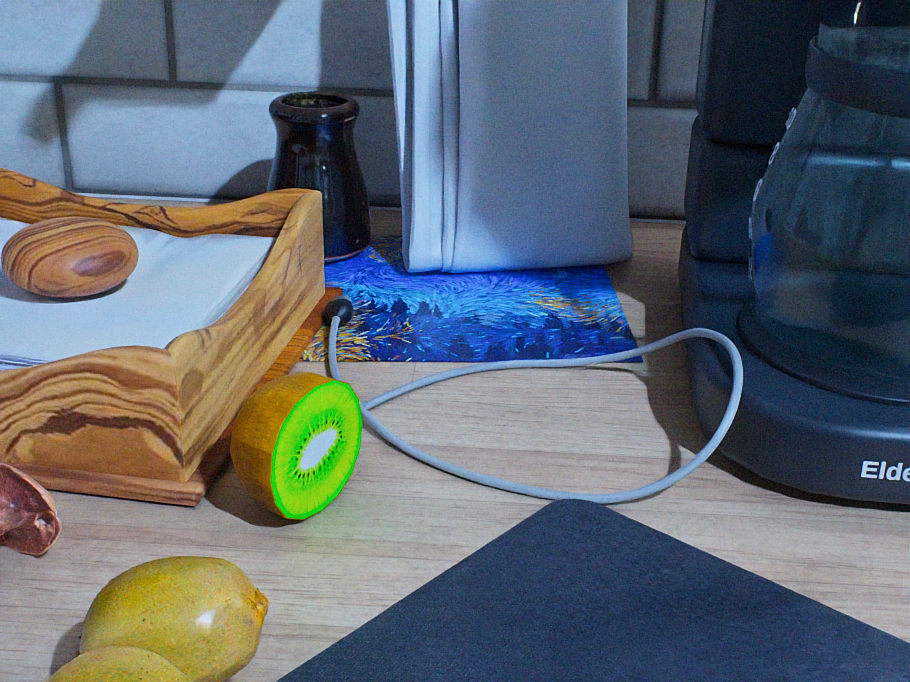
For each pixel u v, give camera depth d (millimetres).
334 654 403
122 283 587
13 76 800
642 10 754
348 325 644
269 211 646
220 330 515
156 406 478
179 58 786
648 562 454
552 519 479
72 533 467
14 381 486
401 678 393
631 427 554
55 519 446
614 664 402
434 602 429
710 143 617
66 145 817
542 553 458
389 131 796
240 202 649
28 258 545
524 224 704
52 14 779
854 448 482
